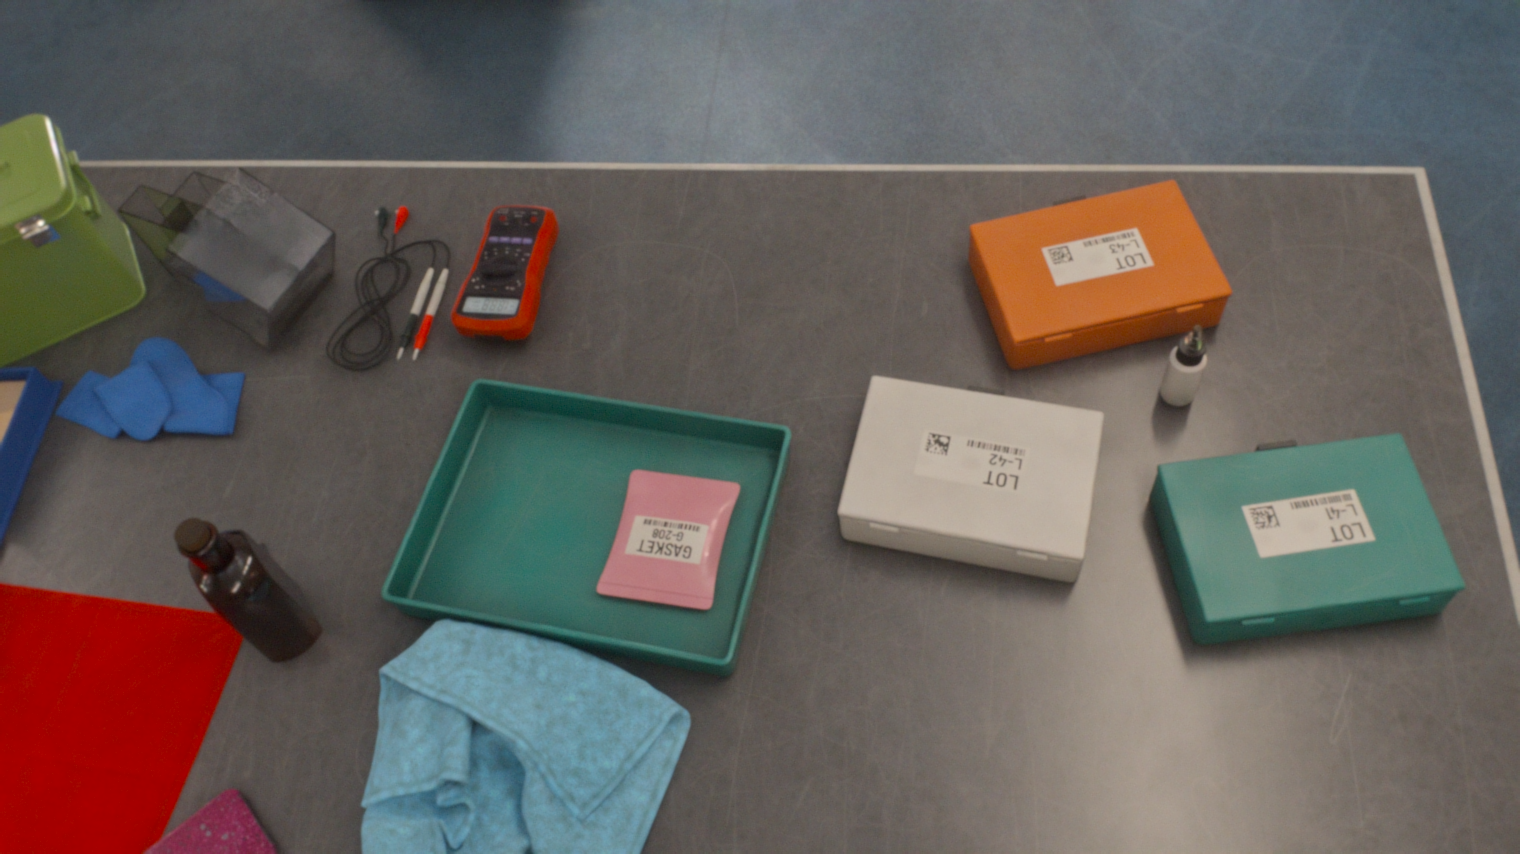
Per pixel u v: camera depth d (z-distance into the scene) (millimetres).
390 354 1219
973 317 1177
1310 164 2337
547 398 1136
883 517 1017
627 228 1278
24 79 2828
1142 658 986
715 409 1149
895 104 2522
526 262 1214
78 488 1169
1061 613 1012
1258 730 948
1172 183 1177
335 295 1266
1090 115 2456
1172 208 1161
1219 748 943
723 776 967
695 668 1004
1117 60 2529
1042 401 1121
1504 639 966
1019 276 1136
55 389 1228
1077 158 2399
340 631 1064
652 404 1159
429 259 1280
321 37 2800
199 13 2890
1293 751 937
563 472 1123
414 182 1341
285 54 2781
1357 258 1172
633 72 2645
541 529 1094
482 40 2743
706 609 1038
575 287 1243
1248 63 2491
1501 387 2047
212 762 1012
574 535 1088
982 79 2536
